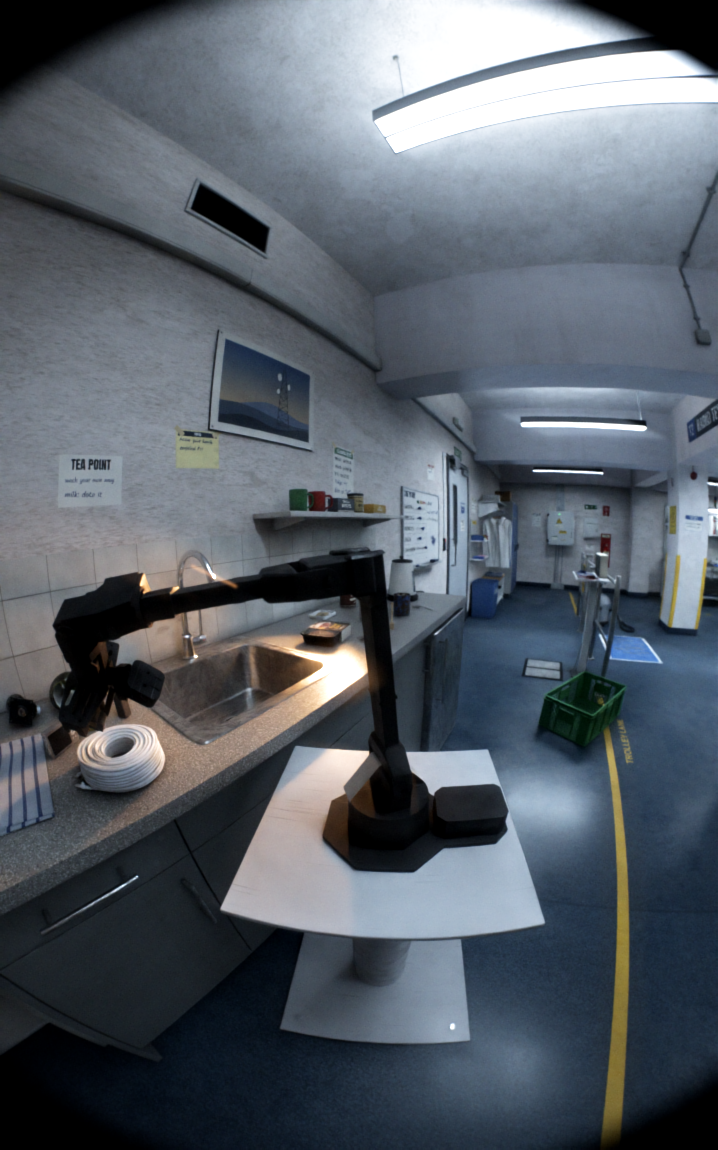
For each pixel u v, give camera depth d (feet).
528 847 3.501
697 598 10.345
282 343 4.316
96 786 1.236
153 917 1.168
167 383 2.923
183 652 3.310
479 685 8.960
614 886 2.390
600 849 3.068
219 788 1.654
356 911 1.000
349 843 1.390
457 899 1.026
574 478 20.450
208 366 3.333
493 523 16.610
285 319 4.256
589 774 4.729
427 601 6.093
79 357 1.971
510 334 5.207
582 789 4.405
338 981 1.816
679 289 3.033
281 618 4.962
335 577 1.096
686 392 4.283
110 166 1.146
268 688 3.841
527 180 2.347
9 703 1.522
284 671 3.672
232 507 4.043
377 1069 0.883
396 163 2.429
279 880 1.148
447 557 12.138
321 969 1.953
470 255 4.575
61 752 1.461
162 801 1.338
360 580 1.118
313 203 3.281
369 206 3.416
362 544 6.844
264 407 4.213
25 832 0.797
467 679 9.396
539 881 2.872
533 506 22.792
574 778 4.734
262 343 3.984
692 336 3.246
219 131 1.527
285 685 3.688
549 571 22.908
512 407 13.964
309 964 2.005
